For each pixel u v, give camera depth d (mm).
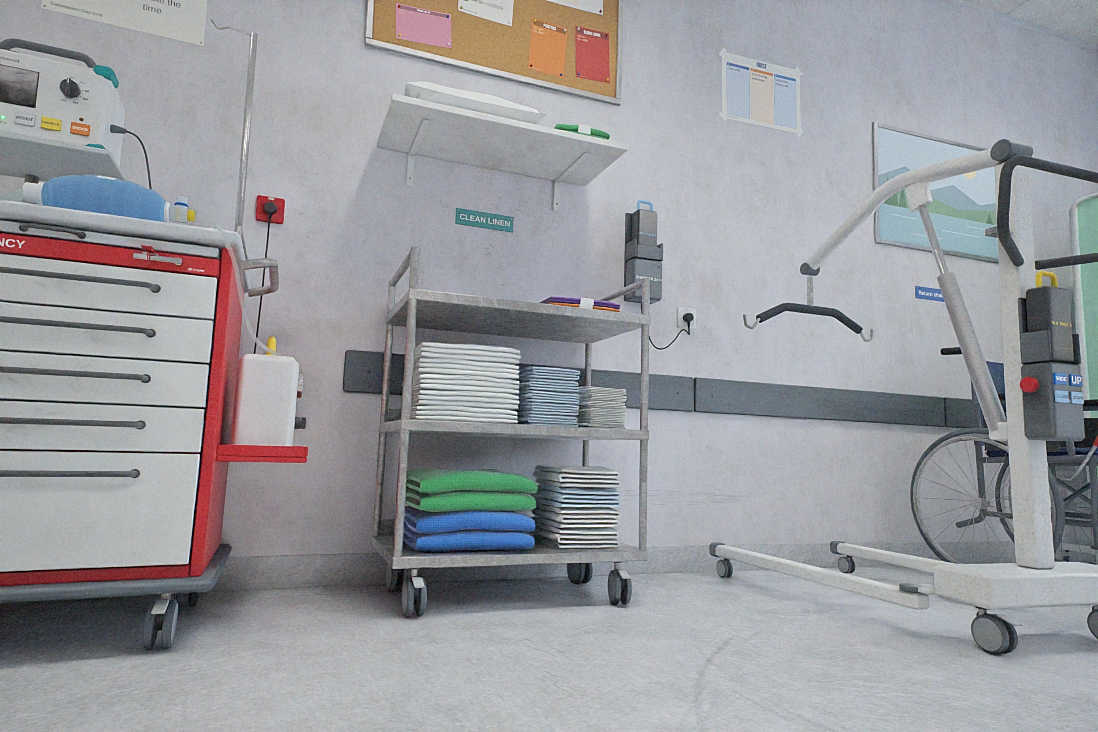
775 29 3123
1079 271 3252
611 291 2676
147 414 1511
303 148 2309
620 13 2808
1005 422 1908
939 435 3219
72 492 1448
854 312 3115
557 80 2676
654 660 1512
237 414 1678
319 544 2193
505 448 2450
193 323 1563
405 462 1830
